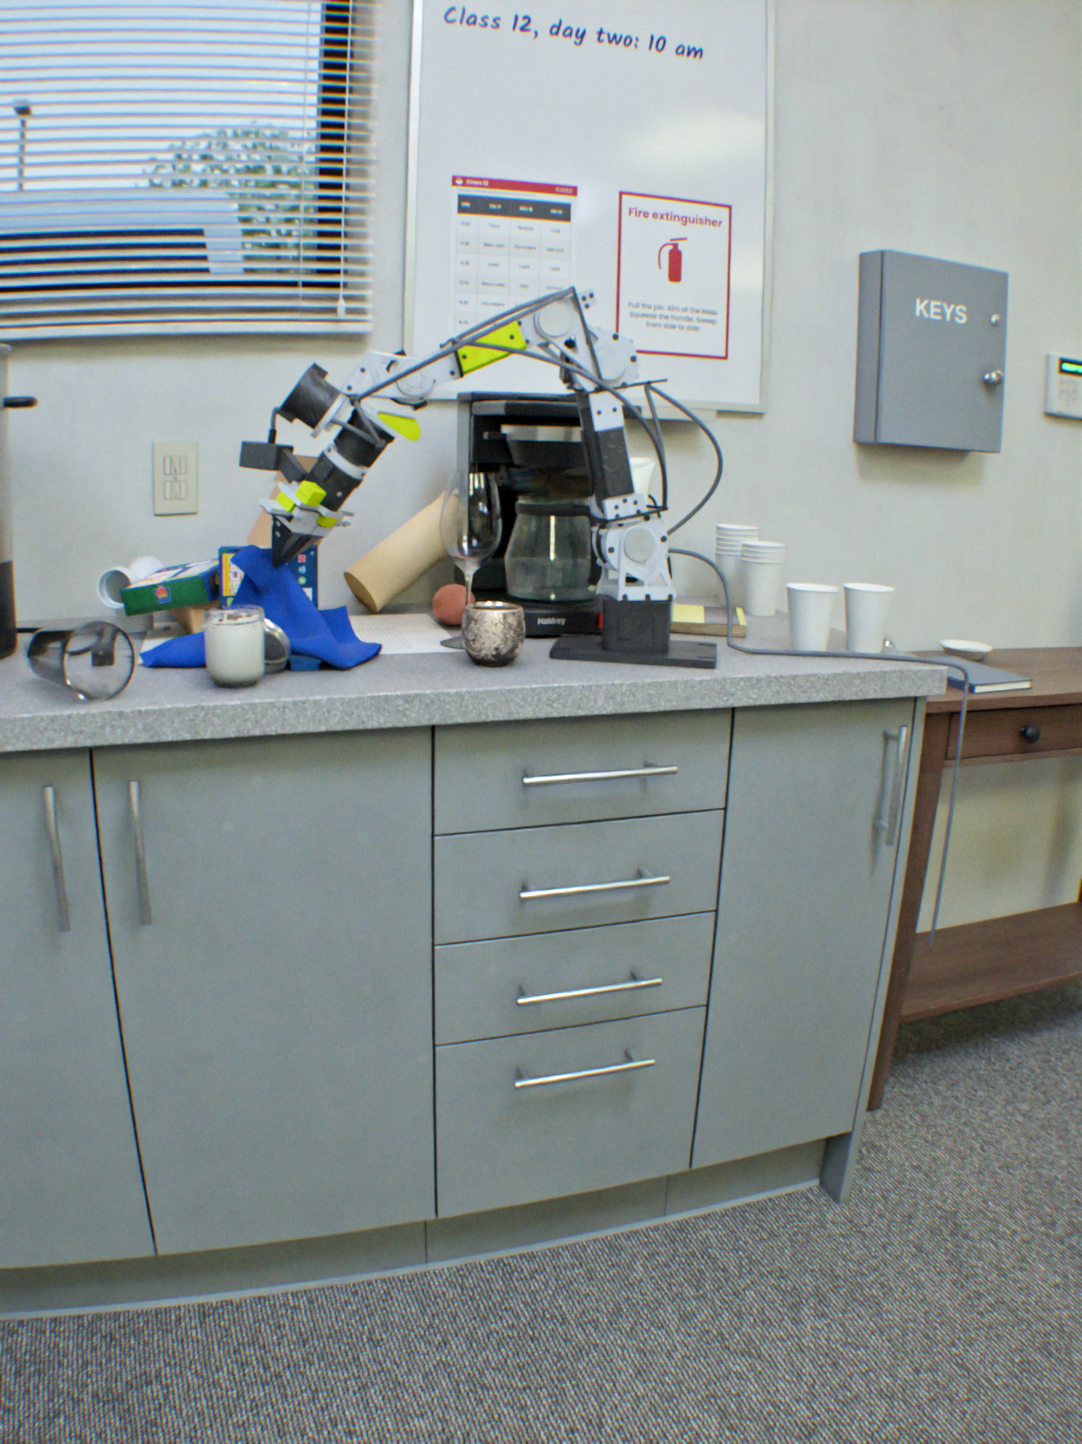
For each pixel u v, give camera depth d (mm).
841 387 2034
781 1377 1394
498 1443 1286
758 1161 1764
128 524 1712
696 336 1907
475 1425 1315
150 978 1296
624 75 1742
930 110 1940
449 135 1687
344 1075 1410
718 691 1387
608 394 1366
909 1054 2233
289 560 1409
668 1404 1353
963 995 2063
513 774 1374
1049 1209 1713
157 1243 1391
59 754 1197
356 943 1368
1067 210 2094
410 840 1355
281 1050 1374
